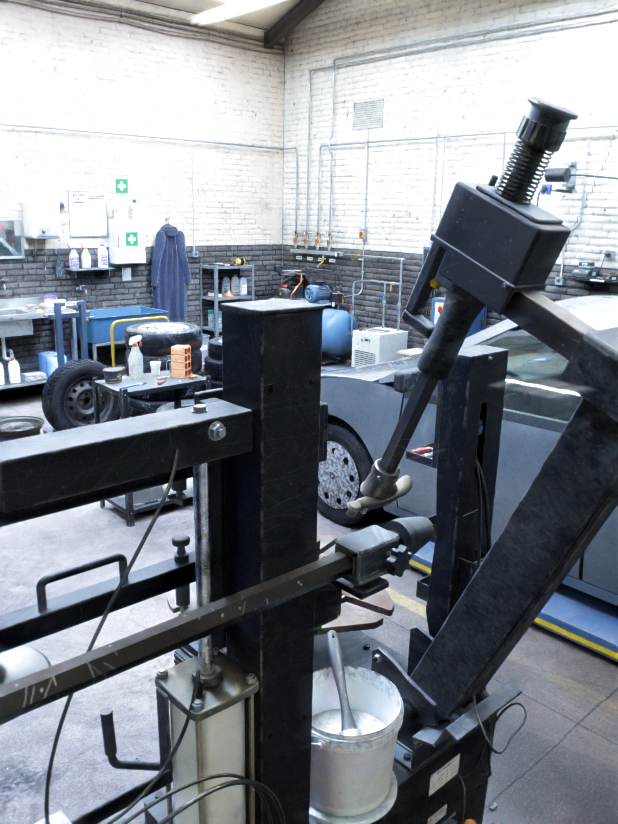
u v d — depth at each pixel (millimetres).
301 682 1244
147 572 1201
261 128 8477
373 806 1483
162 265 7896
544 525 1306
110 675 900
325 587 1252
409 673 1822
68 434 914
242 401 1080
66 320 7362
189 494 1214
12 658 1086
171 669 1177
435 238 1386
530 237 1238
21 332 6589
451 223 1356
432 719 1586
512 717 2642
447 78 6857
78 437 903
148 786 1052
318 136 8280
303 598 1199
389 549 1216
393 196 7607
